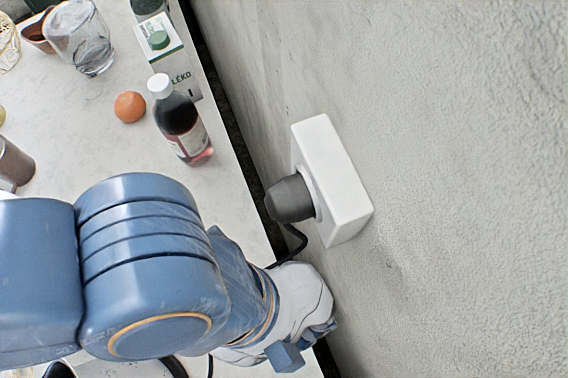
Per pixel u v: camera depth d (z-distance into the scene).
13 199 0.130
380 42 0.147
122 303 0.118
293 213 0.269
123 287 0.121
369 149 0.210
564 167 0.078
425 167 0.152
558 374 0.100
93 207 0.145
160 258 0.132
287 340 0.247
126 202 0.147
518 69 0.081
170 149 0.643
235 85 0.937
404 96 0.147
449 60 0.108
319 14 0.199
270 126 0.584
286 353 0.234
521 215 0.101
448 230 0.151
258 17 0.357
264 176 1.151
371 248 0.281
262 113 0.620
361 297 0.386
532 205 0.094
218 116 0.662
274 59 0.363
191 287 0.130
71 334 0.122
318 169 0.247
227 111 1.576
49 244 0.124
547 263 0.094
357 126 0.214
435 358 0.219
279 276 0.253
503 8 0.077
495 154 0.104
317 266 0.674
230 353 0.253
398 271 0.237
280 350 0.237
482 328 0.146
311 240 0.619
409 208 0.185
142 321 0.124
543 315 0.102
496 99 0.094
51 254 0.122
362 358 0.542
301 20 0.234
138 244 0.133
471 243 0.136
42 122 0.683
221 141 0.644
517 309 0.116
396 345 0.308
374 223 0.252
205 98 0.678
